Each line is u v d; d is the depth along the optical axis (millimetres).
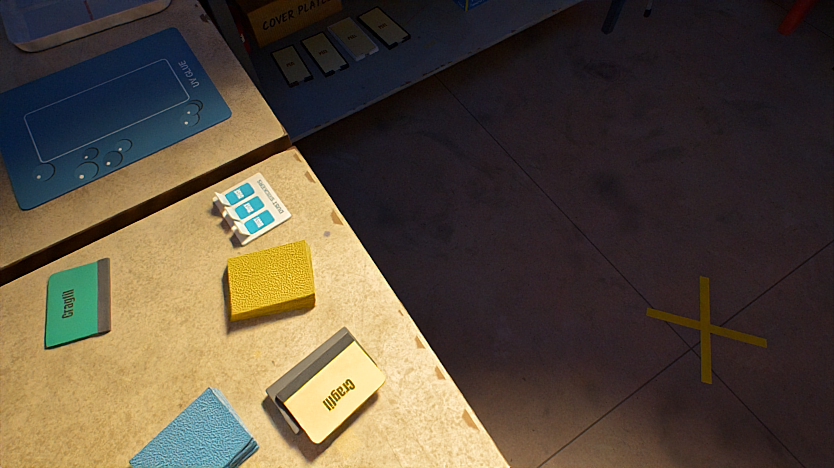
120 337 458
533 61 1747
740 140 1558
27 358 451
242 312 451
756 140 1557
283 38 1474
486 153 1552
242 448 396
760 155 1529
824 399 1180
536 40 1798
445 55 1428
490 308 1301
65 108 595
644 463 1118
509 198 1468
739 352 1236
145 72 623
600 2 1893
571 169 1516
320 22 1507
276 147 581
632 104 1640
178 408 427
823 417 1161
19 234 514
